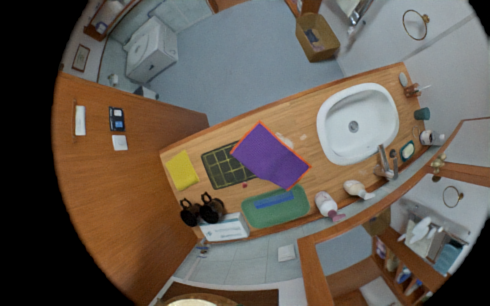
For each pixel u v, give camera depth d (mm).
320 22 1380
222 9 1563
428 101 576
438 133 540
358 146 754
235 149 646
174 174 640
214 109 1516
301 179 649
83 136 174
